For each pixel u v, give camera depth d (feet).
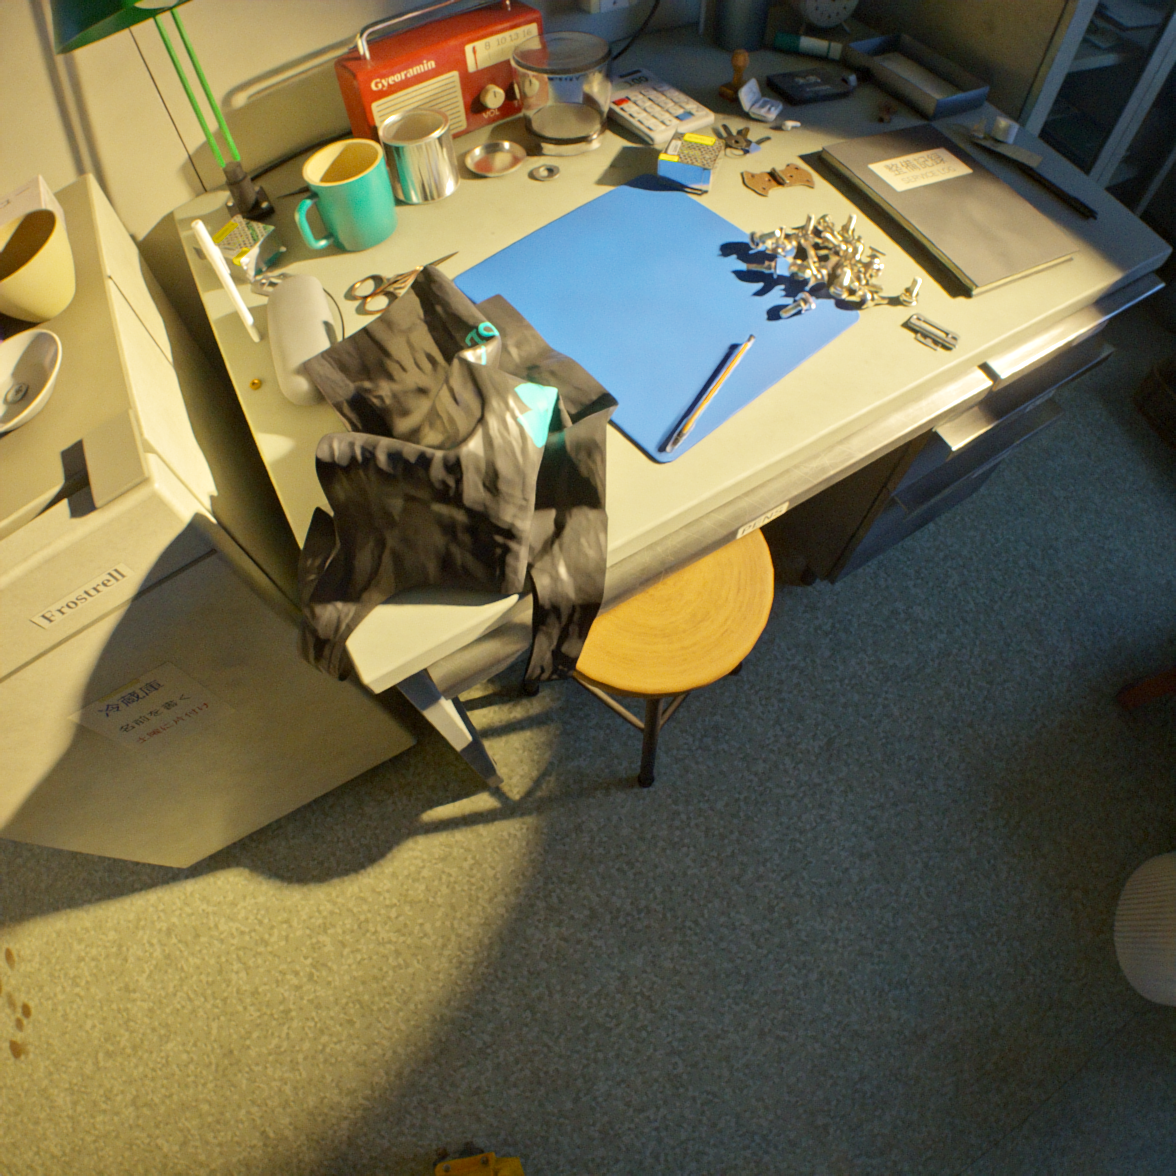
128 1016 3.391
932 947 3.414
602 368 2.020
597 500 1.812
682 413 1.945
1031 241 2.168
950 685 3.993
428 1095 3.240
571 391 1.926
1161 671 3.468
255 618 2.104
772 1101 3.156
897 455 2.826
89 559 1.517
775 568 4.344
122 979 3.478
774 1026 3.316
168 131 2.264
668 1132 3.124
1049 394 2.674
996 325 2.072
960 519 4.428
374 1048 3.344
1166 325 5.082
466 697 4.106
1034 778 3.735
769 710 3.998
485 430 1.559
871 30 2.939
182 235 2.435
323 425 1.997
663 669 2.623
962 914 3.470
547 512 1.829
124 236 2.263
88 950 3.541
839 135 2.508
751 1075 3.220
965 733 3.873
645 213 2.299
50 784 2.176
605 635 2.685
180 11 1.915
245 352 2.139
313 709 2.835
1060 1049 3.107
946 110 2.542
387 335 1.930
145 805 2.715
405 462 1.533
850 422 1.944
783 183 2.347
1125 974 3.223
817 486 2.011
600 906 3.618
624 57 2.799
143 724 2.218
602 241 2.244
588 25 2.769
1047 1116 2.964
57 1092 3.184
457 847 3.771
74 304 1.757
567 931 3.573
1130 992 3.181
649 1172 3.041
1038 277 2.168
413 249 2.286
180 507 1.590
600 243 2.241
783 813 3.764
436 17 2.227
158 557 1.654
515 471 1.609
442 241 2.294
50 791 2.211
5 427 1.482
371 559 1.761
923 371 1.996
